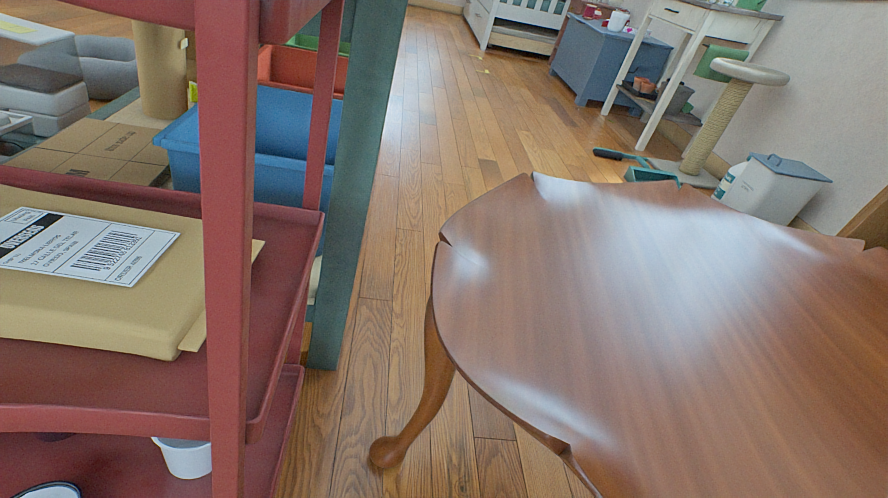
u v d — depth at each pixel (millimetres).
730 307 687
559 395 487
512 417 424
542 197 852
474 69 3768
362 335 1180
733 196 2150
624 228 833
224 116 225
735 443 480
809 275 817
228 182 246
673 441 467
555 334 566
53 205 557
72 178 648
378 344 1165
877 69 1976
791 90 2302
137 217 567
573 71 3624
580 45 3580
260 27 222
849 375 608
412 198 1818
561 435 422
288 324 497
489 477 933
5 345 444
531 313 590
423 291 1366
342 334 1007
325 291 936
